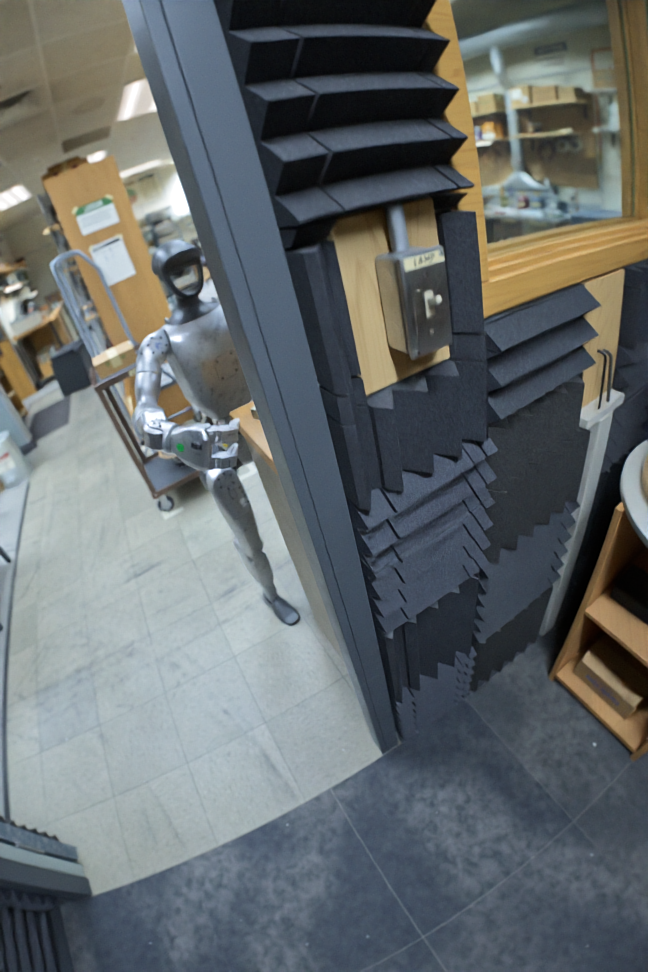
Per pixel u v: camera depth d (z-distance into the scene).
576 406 0.640
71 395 4.743
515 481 0.662
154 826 1.072
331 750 1.180
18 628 1.890
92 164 2.025
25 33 1.213
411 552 0.598
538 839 0.817
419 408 0.476
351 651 0.720
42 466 3.348
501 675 1.216
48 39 1.368
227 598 1.762
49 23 1.226
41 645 1.770
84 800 1.162
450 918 0.728
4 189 3.881
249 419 0.982
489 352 0.501
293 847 0.967
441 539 0.649
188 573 1.932
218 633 1.631
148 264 2.515
